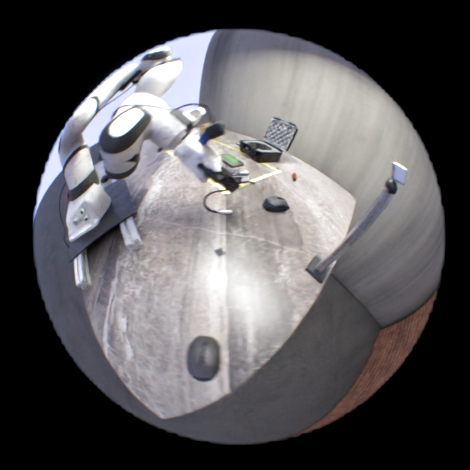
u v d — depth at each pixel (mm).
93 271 242
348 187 807
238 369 192
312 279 332
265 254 361
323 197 592
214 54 575
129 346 171
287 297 298
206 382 165
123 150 155
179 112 193
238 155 728
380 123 326
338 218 513
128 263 286
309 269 335
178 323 234
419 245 398
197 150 242
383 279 800
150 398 98
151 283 272
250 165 661
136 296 245
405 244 539
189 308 257
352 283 1121
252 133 1142
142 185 477
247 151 688
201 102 1256
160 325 222
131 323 206
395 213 561
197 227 384
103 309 198
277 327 254
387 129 306
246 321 257
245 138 1003
